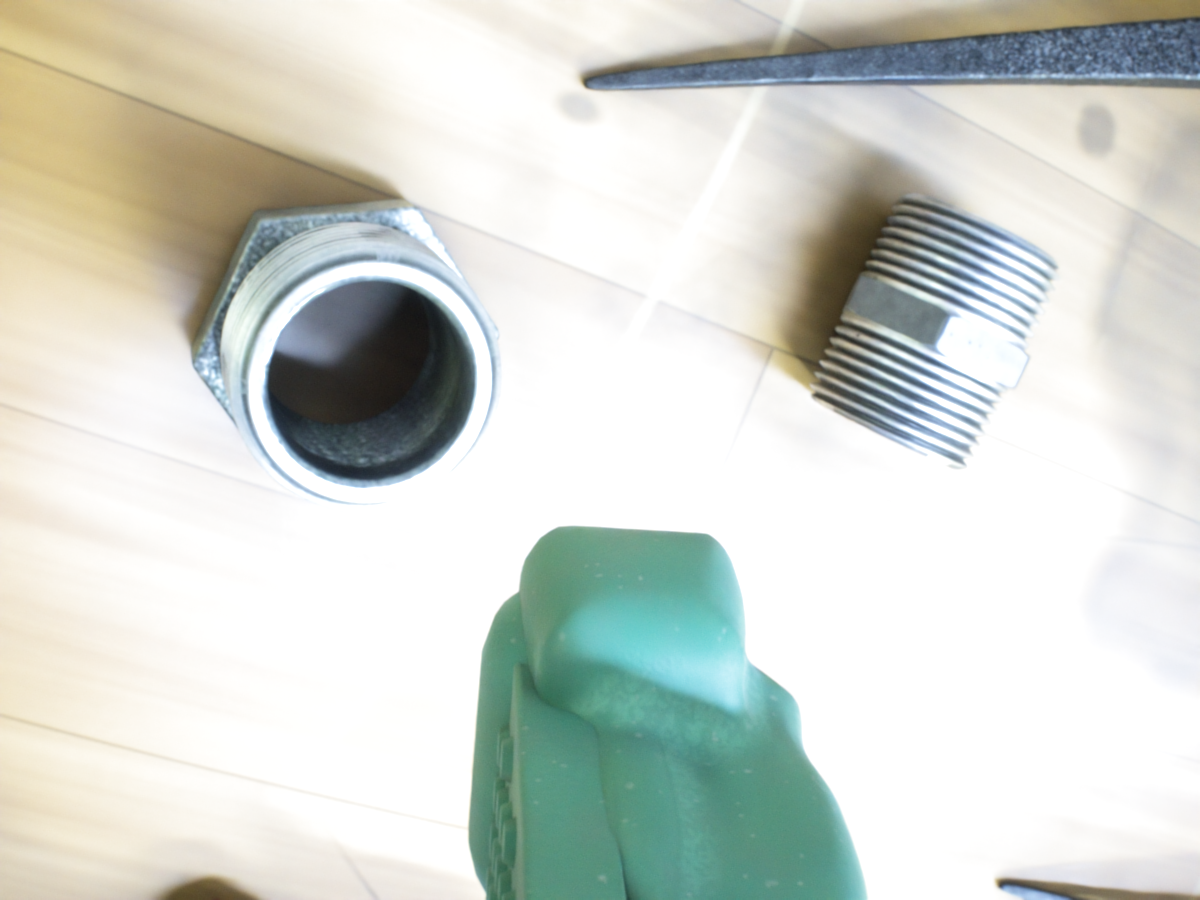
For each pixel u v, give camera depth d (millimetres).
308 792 204
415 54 180
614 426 203
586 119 189
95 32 167
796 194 201
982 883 251
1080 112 212
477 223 188
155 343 179
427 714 206
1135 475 235
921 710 235
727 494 211
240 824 202
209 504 188
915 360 186
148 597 188
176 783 197
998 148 210
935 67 191
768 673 223
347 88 178
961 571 229
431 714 207
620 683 88
